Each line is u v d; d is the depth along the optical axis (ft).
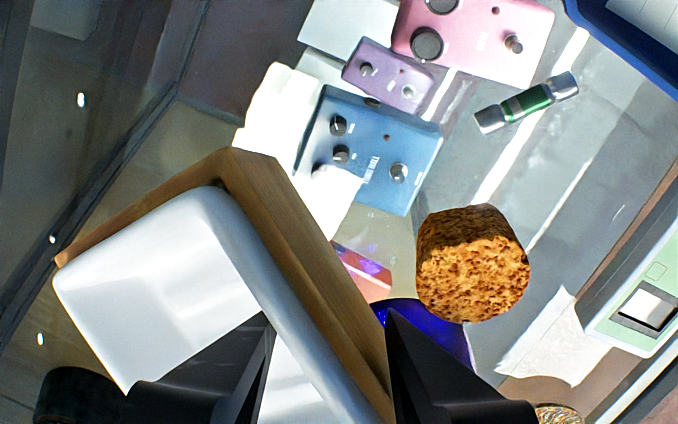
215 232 0.490
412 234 3.596
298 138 2.593
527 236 4.769
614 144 4.320
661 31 0.835
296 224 0.565
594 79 4.057
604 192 4.541
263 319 0.555
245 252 0.493
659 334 1.086
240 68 3.546
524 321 5.248
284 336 0.508
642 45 0.853
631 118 4.202
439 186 4.546
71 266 0.580
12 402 1.562
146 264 0.627
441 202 4.618
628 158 4.378
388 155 1.750
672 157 4.357
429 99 3.630
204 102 3.662
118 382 0.632
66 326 1.920
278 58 3.512
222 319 0.653
